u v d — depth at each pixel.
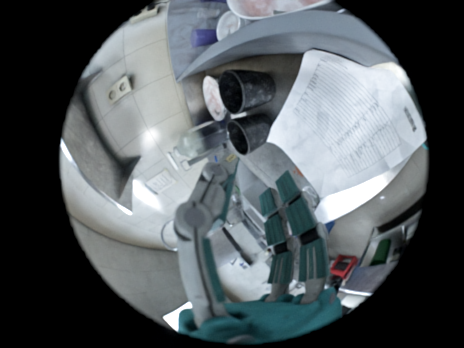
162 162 0.502
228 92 0.199
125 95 0.183
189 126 0.503
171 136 0.465
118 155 0.278
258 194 0.909
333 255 1.163
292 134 0.209
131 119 0.266
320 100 0.121
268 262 1.498
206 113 0.500
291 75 0.133
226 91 0.196
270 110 0.223
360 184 0.108
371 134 0.070
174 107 0.390
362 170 0.101
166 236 0.920
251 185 0.944
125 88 0.157
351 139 0.105
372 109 0.054
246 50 0.079
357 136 0.094
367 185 0.096
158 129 0.395
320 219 0.237
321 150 0.165
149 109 0.310
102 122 0.139
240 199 1.137
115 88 0.113
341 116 0.104
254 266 1.695
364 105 0.063
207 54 0.055
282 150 0.261
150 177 0.485
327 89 0.100
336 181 0.159
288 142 0.230
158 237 0.824
